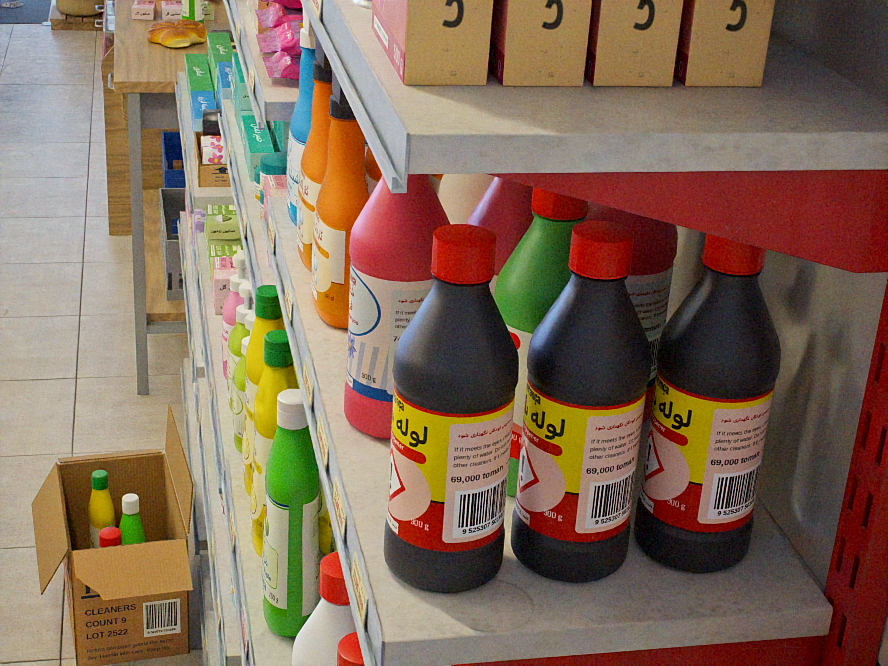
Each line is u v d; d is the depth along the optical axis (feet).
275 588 4.952
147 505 10.259
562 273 3.509
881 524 3.236
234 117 8.191
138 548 9.094
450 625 3.269
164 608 9.381
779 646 3.469
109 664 9.437
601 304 3.195
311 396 4.329
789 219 2.980
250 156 7.198
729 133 2.843
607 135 2.793
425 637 3.225
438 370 3.130
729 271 3.242
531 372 3.292
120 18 13.341
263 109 5.729
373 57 3.195
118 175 15.735
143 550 9.093
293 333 4.823
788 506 3.859
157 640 9.469
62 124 19.397
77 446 11.899
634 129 2.825
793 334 3.799
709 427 3.330
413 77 3.003
